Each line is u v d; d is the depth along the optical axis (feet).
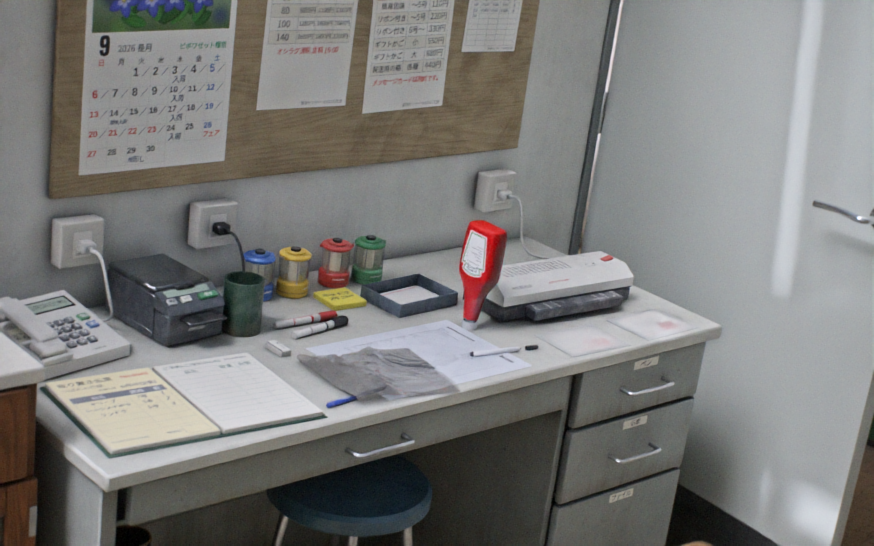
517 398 9.060
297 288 9.631
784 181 10.282
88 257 8.847
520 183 11.238
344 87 9.763
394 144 10.217
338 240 9.867
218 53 9.046
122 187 8.932
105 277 8.646
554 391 9.269
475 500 10.233
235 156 9.390
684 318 10.194
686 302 11.115
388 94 10.025
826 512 10.336
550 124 11.231
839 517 10.286
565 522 9.814
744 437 10.832
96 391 7.963
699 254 10.960
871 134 9.694
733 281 10.739
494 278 9.323
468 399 8.711
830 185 9.989
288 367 8.644
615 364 9.580
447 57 10.254
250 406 8.021
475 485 10.212
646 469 10.211
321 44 9.523
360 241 9.990
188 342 8.801
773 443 10.629
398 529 9.037
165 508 7.556
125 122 8.792
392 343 9.156
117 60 8.618
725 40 10.537
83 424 7.629
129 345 8.489
